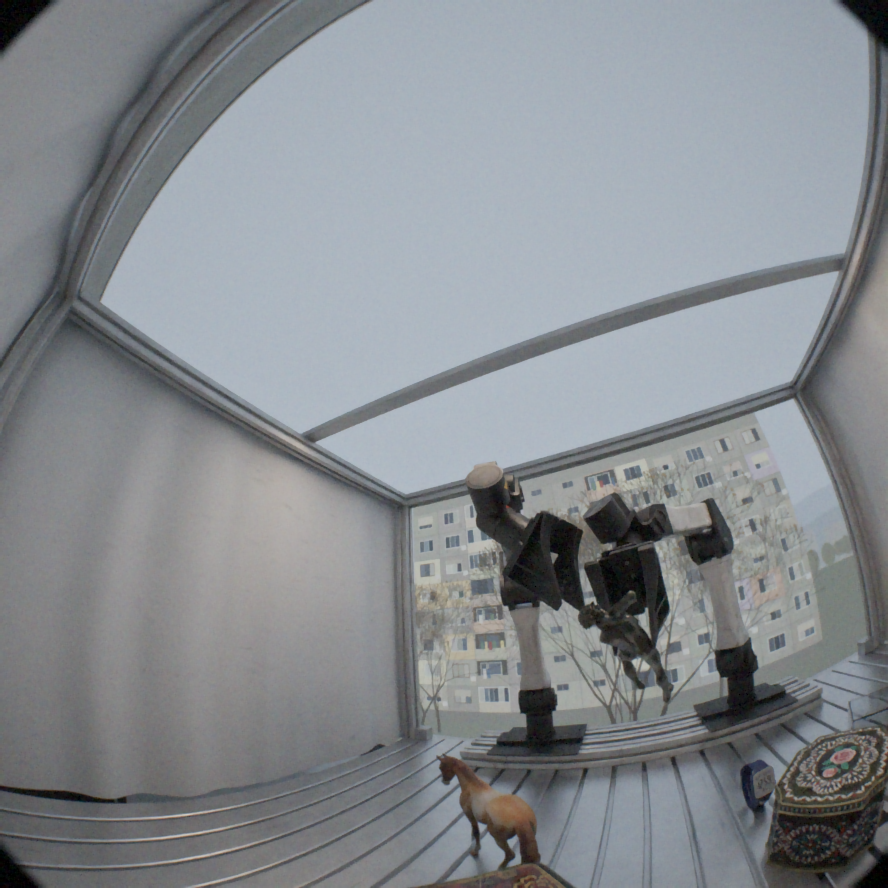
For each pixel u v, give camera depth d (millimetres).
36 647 179
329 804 361
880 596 307
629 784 343
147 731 278
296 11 287
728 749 315
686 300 458
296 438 752
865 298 283
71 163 110
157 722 299
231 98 587
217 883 99
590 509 500
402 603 966
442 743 710
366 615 844
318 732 571
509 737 601
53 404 293
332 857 214
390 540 1052
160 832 138
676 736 408
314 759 525
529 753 509
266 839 220
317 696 616
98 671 252
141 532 415
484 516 517
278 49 453
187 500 506
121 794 165
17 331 202
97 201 193
